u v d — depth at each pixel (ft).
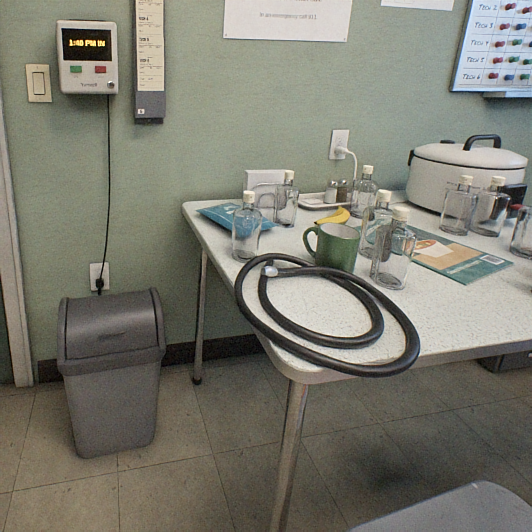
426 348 1.599
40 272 3.680
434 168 3.232
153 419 3.257
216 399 3.816
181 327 4.194
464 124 4.132
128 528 2.694
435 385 4.009
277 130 3.725
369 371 1.432
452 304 1.927
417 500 2.886
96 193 3.557
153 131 3.489
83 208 3.575
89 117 3.342
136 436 3.236
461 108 4.064
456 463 3.173
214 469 3.114
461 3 3.709
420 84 3.883
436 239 2.727
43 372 3.980
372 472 3.096
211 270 4.052
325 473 3.086
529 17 3.856
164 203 3.720
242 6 3.306
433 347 1.605
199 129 3.568
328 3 3.444
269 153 3.781
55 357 3.993
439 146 3.325
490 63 3.925
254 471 3.100
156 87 3.229
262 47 3.457
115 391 2.995
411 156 3.705
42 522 2.729
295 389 1.768
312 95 3.689
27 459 3.191
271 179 3.376
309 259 2.429
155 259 3.882
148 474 3.072
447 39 3.793
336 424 3.538
